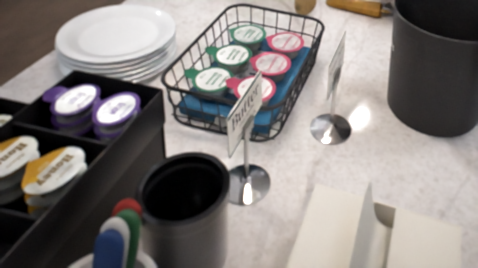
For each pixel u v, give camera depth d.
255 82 0.576
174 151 0.655
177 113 0.716
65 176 0.466
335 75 0.657
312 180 0.628
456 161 0.677
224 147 0.666
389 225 0.532
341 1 1.008
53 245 0.450
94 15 0.823
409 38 0.660
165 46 0.771
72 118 0.547
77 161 0.482
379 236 0.510
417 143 0.699
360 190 0.621
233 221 0.572
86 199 0.481
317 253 0.469
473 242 0.574
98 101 0.576
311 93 0.775
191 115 0.701
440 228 0.503
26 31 2.375
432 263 0.471
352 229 0.493
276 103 0.712
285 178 0.628
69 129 0.553
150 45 0.766
